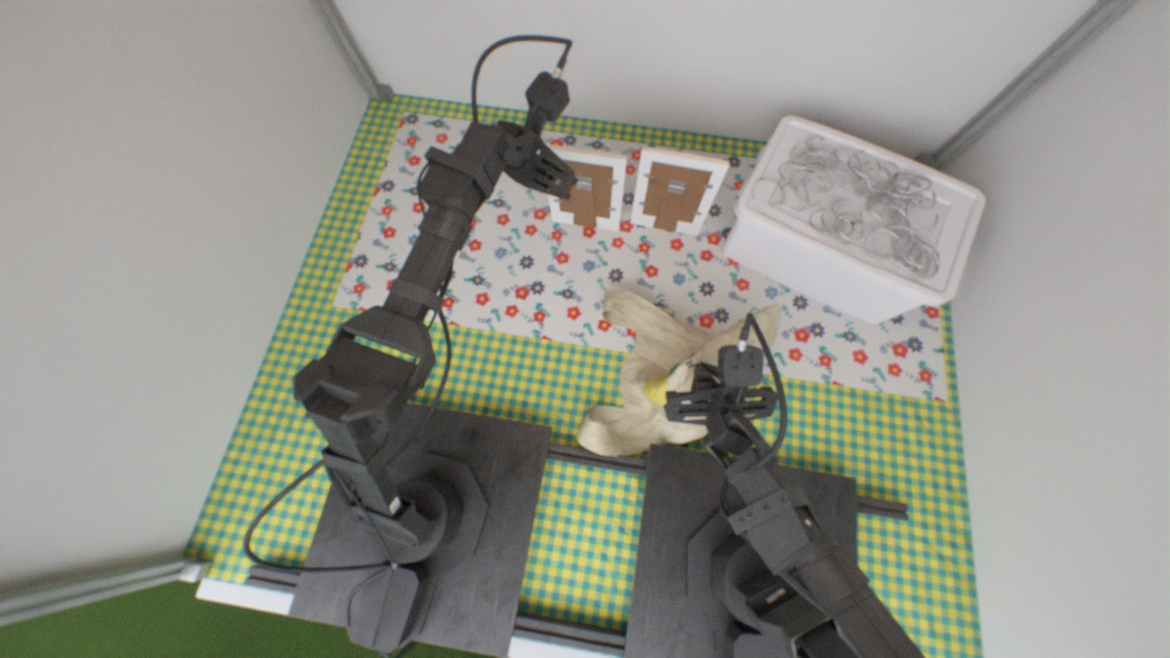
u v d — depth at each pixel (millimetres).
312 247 933
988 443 753
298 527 765
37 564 554
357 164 998
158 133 612
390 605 648
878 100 870
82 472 586
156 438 675
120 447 627
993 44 739
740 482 464
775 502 429
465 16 843
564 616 722
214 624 1352
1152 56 600
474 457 765
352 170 993
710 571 701
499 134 483
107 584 612
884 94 856
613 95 961
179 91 631
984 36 729
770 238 791
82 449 581
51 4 488
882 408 826
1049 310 684
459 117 1039
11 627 1352
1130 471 550
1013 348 734
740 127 988
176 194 648
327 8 846
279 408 828
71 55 510
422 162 998
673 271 913
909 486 783
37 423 531
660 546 721
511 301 893
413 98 1056
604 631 695
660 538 725
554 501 777
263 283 829
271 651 1329
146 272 625
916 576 739
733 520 455
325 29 885
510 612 692
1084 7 669
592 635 688
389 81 1028
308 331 875
